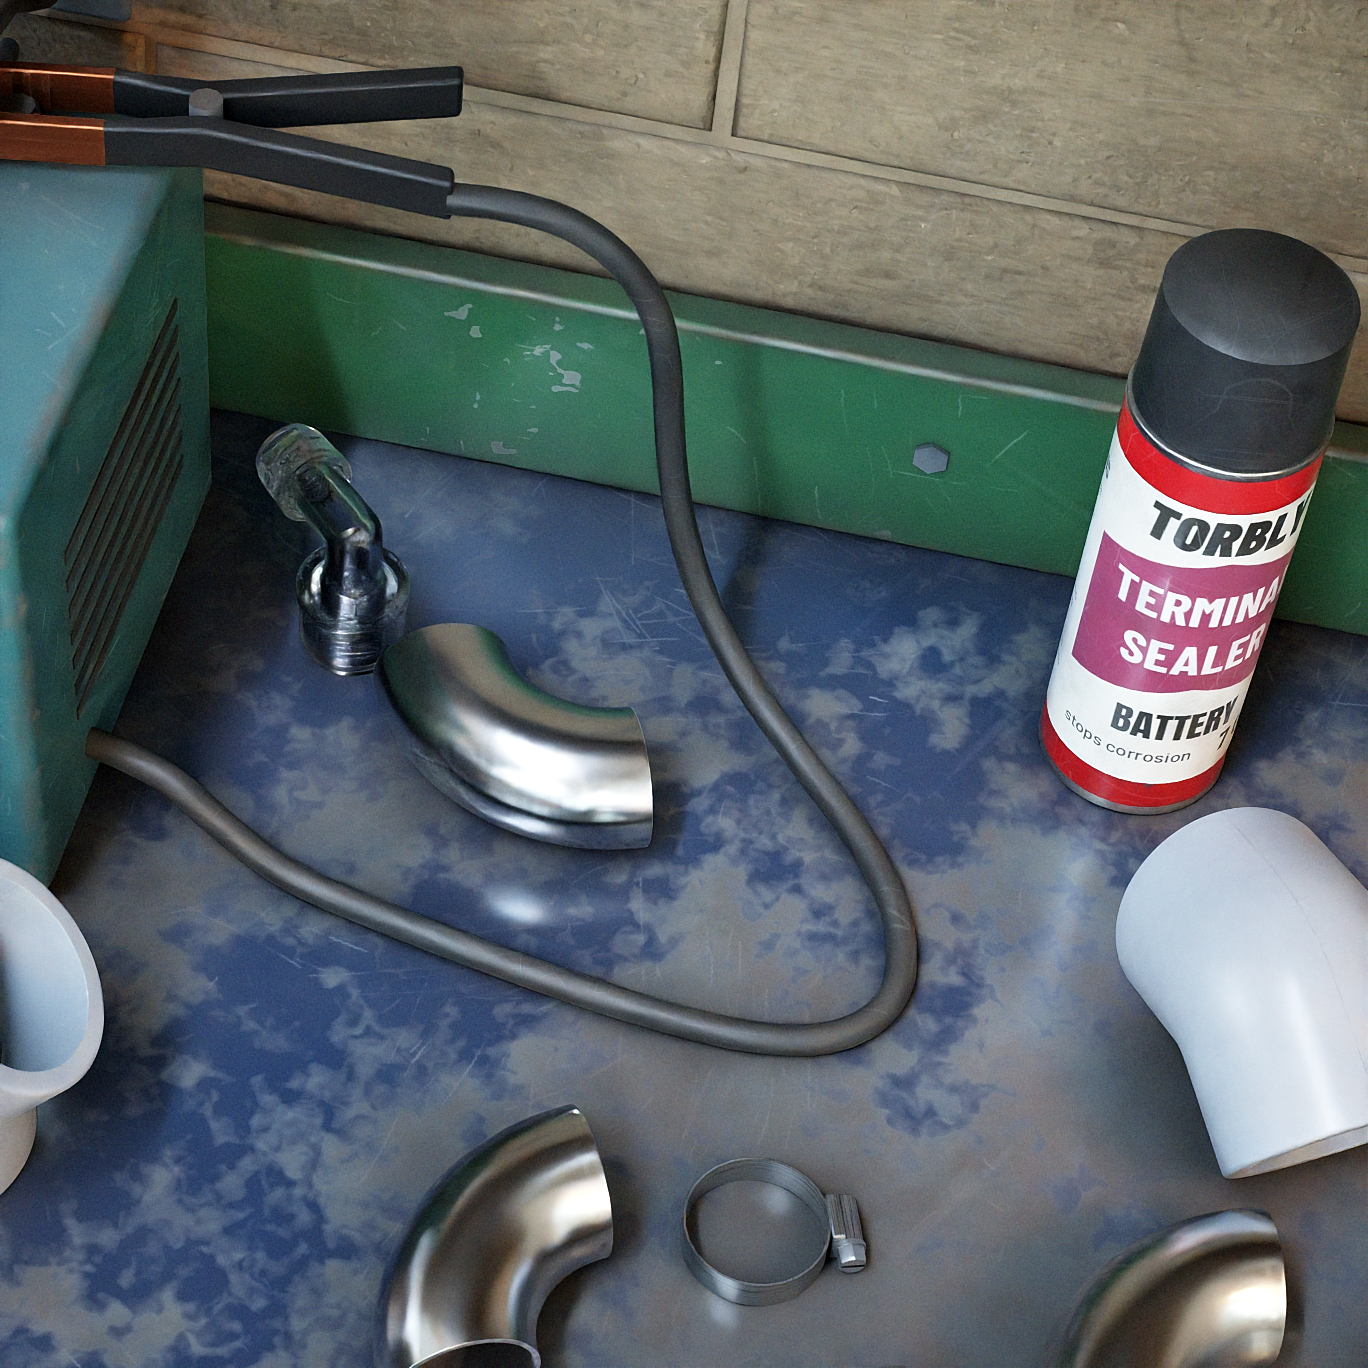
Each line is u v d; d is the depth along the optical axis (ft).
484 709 3.637
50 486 3.239
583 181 3.823
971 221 3.759
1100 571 3.603
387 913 3.599
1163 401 3.387
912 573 4.039
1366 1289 3.433
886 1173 3.477
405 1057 3.520
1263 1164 3.481
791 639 3.952
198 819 3.601
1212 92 3.562
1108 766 3.769
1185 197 3.675
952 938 3.684
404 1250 3.215
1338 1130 3.290
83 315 3.315
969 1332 3.361
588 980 3.565
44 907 3.288
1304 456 3.413
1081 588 3.667
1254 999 3.340
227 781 3.740
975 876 3.744
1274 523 3.468
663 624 3.950
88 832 3.677
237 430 4.099
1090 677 3.701
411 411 4.051
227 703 3.814
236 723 3.796
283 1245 3.359
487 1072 3.516
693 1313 3.349
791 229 3.818
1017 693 3.927
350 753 3.782
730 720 3.862
